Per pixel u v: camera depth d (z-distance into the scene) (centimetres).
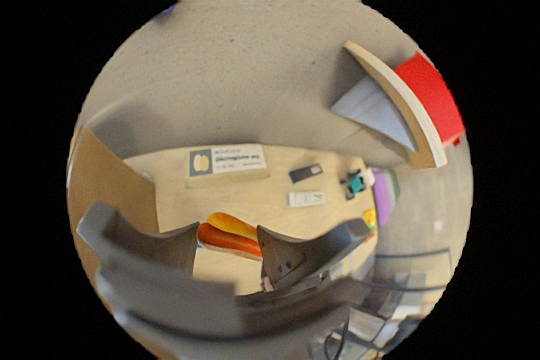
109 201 5.8
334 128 36.8
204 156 26.2
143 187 17.5
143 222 15.2
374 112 15.2
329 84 18.2
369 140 47.3
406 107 5.3
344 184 55.6
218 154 27.7
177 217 25.7
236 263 28.6
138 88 6.5
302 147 49.7
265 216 35.6
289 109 26.6
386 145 44.3
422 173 95.3
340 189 53.1
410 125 7.6
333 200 49.0
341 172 57.1
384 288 83.2
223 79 14.9
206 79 13.6
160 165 26.3
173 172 27.9
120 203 8.6
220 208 31.3
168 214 24.7
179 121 20.6
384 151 66.9
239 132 32.5
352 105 19.6
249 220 33.5
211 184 28.4
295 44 9.4
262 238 11.4
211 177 26.1
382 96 11.8
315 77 16.7
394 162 124.6
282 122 31.6
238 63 12.4
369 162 97.0
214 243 9.0
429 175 77.2
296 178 41.1
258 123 30.4
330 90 20.0
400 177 152.4
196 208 28.6
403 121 9.7
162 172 26.3
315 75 16.2
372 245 58.1
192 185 25.9
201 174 25.0
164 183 26.0
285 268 6.8
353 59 9.9
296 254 5.9
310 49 10.2
